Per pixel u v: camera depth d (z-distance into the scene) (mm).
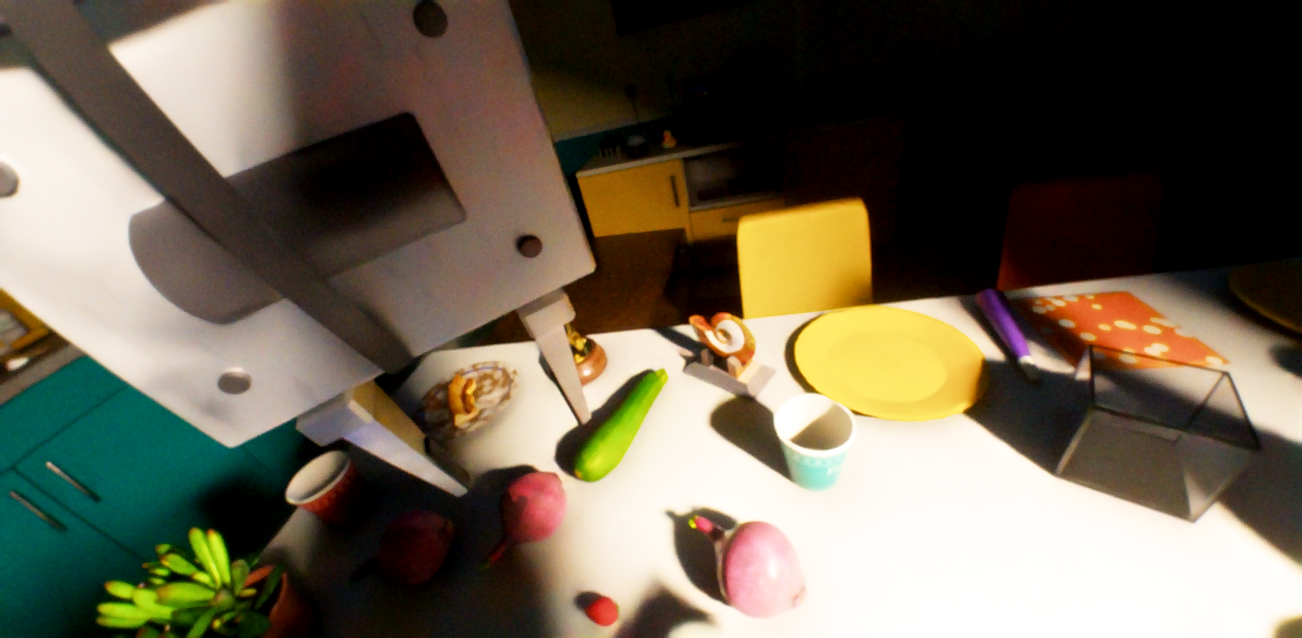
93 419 989
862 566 338
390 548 375
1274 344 411
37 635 791
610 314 1367
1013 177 1625
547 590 376
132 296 67
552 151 94
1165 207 1197
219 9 56
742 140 1857
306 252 70
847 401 473
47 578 839
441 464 143
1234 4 1627
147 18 52
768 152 2277
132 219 61
